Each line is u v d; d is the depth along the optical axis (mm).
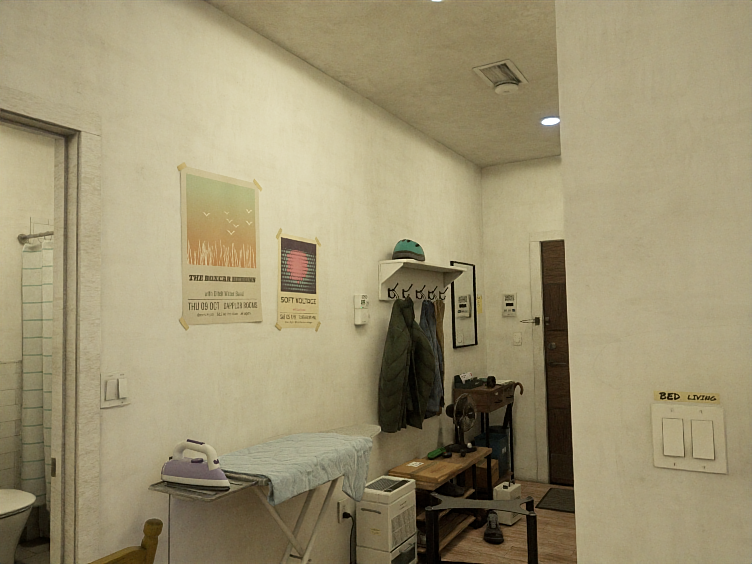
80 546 1775
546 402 4773
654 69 1065
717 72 1013
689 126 1032
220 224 2366
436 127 4010
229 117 2444
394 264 3416
